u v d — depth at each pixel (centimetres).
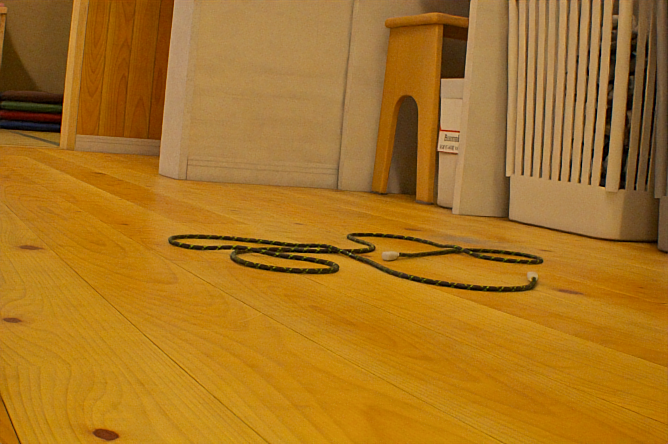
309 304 75.0
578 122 160.4
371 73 226.8
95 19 316.1
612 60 167.1
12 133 451.8
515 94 177.2
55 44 581.2
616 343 68.7
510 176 178.3
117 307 66.3
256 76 218.5
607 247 144.0
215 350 56.7
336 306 75.2
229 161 217.5
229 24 213.9
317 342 61.6
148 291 73.7
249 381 50.5
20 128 522.8
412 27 212.4
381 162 222.9
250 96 218.4
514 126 177.6
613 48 163.8
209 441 40.0
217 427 42.1
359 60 225.0
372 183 226.3
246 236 116.5
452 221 166.1
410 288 87.4
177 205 149.3
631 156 154.1
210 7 211.4
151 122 329.9
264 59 218.8
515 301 84.9
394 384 52.6
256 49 217.6
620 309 84.7
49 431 38.5
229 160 217.4
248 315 68.3
